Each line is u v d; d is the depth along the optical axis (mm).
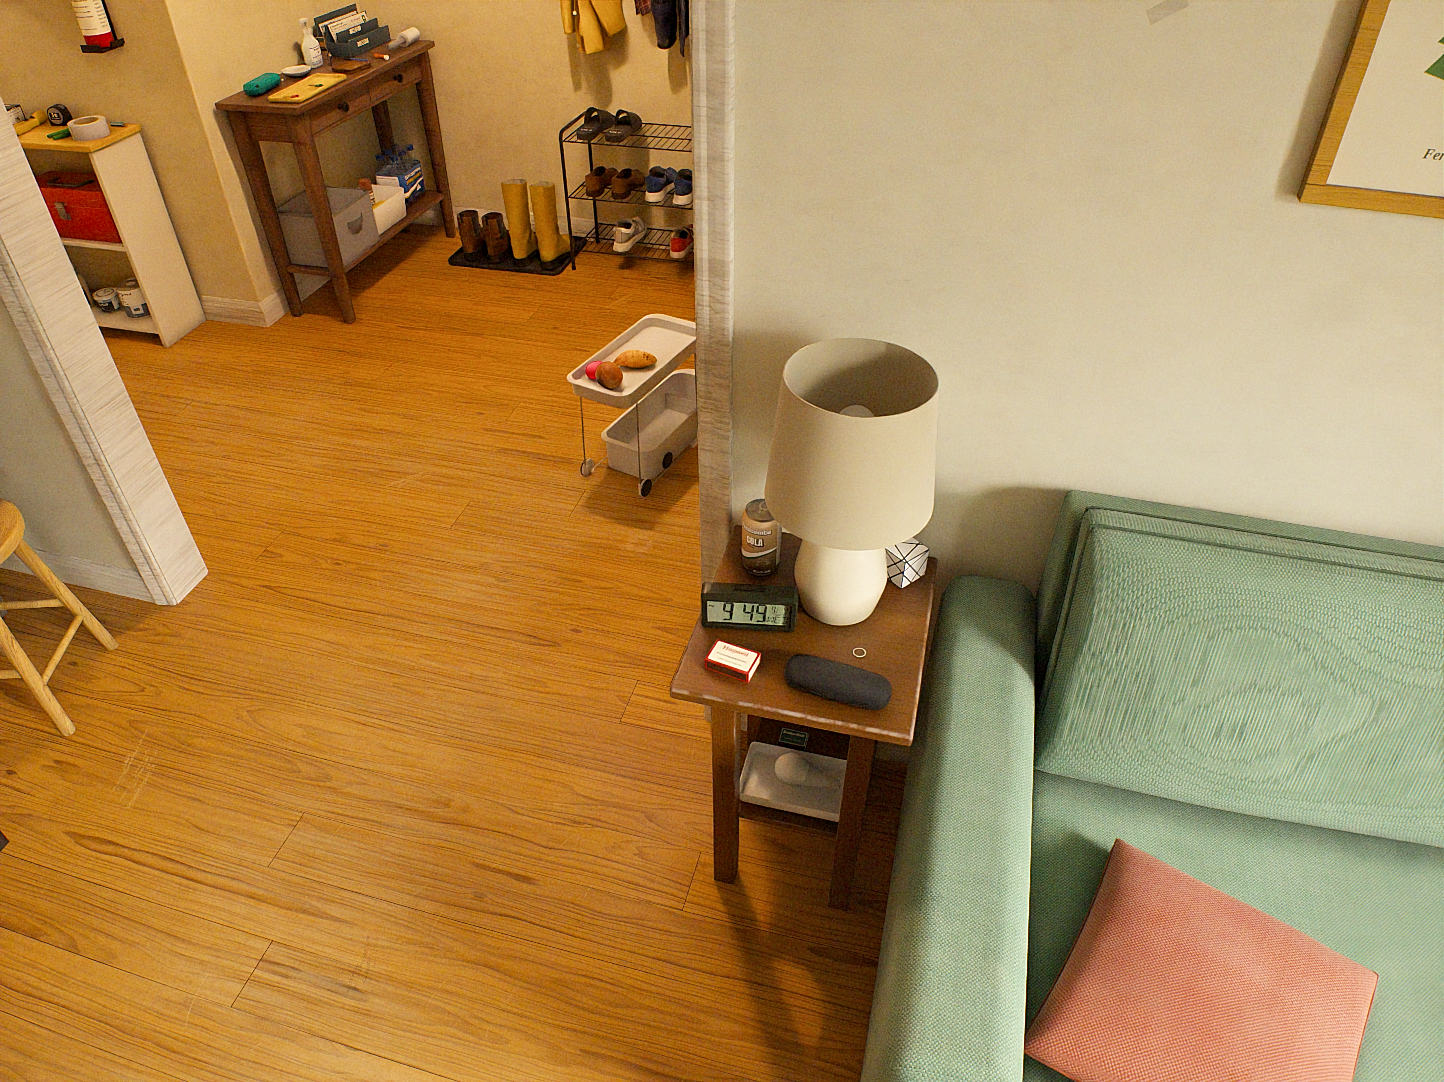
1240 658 1272
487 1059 1567
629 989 1661
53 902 1769
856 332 1450
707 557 1808
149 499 2255
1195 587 1260
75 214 3173
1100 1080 1083
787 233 1379
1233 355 1319
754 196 1357
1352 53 1041
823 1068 1559
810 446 1261
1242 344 1306
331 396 3165
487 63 3765
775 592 1471
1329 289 1229
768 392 1557
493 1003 1640
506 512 2689
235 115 3114
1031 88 1176
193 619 2361
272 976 1670
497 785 1990
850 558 1428
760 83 1256
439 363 3328
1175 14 1084
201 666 2240
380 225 3689
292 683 2202
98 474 2135
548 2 3558
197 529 2632
